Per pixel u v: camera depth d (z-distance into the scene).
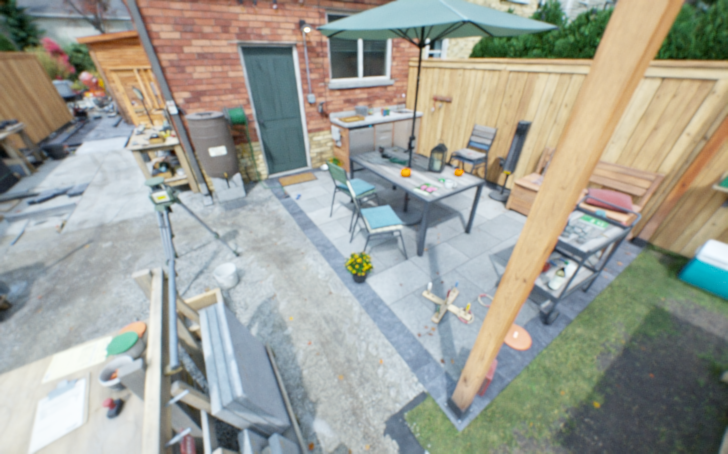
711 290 2.473
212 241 3.223
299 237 3.286
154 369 0.860
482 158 4.197
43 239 3.286
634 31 0.552
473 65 4.182
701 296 2.445
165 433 0.749
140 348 1.211
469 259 2.910
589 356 1.971
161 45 3.271
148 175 3.882
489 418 1.636
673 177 2.758
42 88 7.987
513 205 3.736
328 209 3.866
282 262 2.887
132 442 0.942
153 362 0.880
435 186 2.787
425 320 2.249
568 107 3.328
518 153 3.659
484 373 1.374
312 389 1.791
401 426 1.607
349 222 3.565
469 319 2.233
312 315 2.299
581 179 0.725
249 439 1.149
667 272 2.711
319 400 1.734
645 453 1.493
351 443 1.541
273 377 1.696
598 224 2.141
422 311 2.327
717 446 1.519
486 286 2.572
